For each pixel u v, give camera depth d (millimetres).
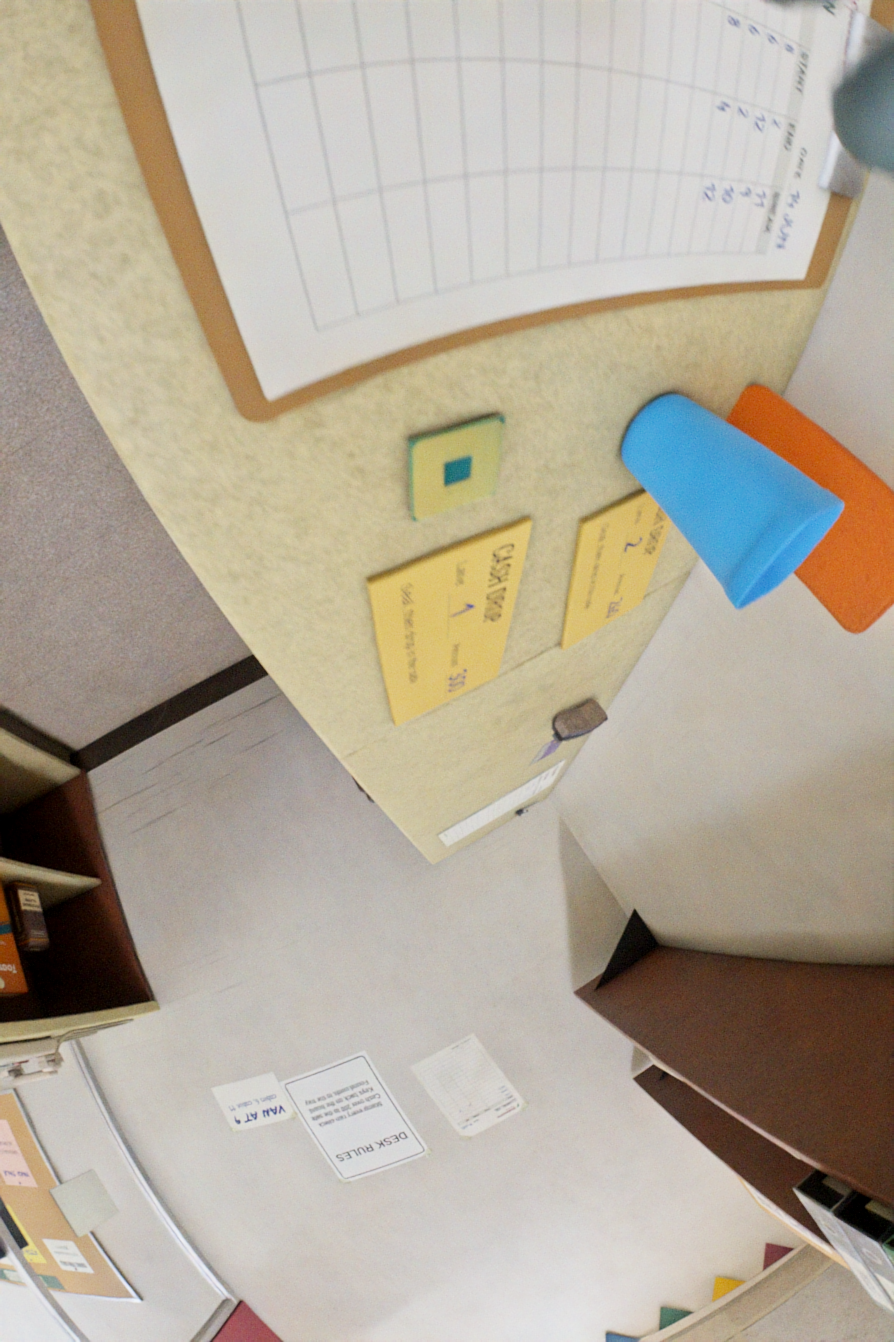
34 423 654
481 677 366
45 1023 614
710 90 77
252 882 1253
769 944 597
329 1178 827
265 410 125
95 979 1030
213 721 1492
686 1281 570
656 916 1004
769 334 209
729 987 602
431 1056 1031
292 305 102
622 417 215
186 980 1097
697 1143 852
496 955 1169
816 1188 176
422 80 63
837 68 62
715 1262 597
